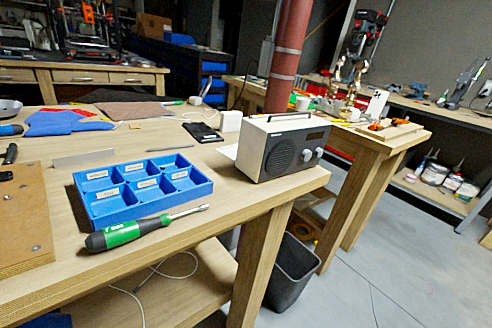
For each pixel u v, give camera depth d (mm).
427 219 2051
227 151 621
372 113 1253
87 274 279
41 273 265
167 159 499
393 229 1854
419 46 2324
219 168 536
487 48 1979
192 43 3568
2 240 274
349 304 1233
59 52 2373
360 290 1318
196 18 5130
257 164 476
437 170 2137
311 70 4301
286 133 469
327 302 1225
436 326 1198
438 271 1532
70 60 2077
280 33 721
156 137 633
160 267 930
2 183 359
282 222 678
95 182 416
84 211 358
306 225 1730
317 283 1317
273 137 451
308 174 575
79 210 358
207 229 387
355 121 1138
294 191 520
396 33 2446
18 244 273
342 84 2390
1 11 4073
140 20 3794
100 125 618
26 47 2156
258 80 1798
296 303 1195
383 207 2116
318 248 1314
